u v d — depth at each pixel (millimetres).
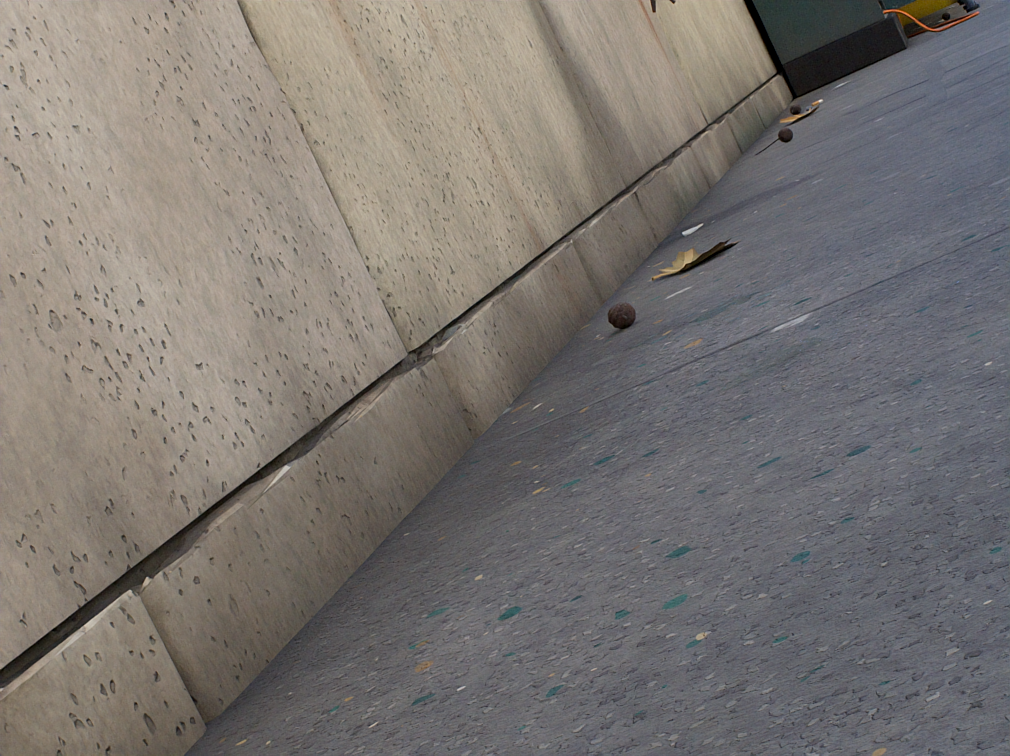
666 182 2796
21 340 956
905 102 3058
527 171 2088
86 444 976
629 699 683
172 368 1102
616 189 2498
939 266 1303
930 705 545
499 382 1635
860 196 1978
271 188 1361
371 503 1264
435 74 1895
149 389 1066
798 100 4995
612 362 1601
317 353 1316
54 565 901
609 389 1457
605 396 1431
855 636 635
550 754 663
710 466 1011
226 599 1023
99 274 1065
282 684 970
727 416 1127
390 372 1458
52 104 1093
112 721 870
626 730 651
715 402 1192
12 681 821
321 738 828
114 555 957
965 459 788
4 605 849
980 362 952
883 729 544
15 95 1054
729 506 903
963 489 746
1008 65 2824
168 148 1222
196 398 1115
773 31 5166
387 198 1595
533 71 2323
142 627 930
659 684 684
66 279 1026
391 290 1515
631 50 3070
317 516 1177
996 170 1670
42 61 1102
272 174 1374
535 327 1815
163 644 943
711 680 661
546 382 1672
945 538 694
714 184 3221
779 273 1667
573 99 2475
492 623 892
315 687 930
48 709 828
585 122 2489
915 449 843
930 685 560
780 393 1121
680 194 2866
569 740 669
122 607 921
